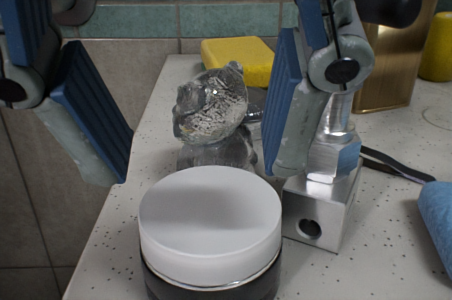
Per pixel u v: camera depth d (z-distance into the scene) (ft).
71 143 0.373
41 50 0.331
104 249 0.698
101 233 0.732
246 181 0.622
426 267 0.656
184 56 1.637
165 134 1.057
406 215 0.764
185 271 0.505
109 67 1.712
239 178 0.630
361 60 0.302
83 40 1.655
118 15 1.600
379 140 1.011
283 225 0.701
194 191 0.602
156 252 0.517
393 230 0.729
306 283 0.628
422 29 1.060
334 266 0.657
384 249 0.689
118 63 1.703
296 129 0.363
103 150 0.388
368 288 0.620
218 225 0.535
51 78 0.345
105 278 0.643
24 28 0.285
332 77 0.312
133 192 0.837
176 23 1.613
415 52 1.089
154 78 1.735
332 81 0.315
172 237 0.517
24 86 0.316
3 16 0.272
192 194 0.596
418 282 0.630
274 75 0.378
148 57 1.688
